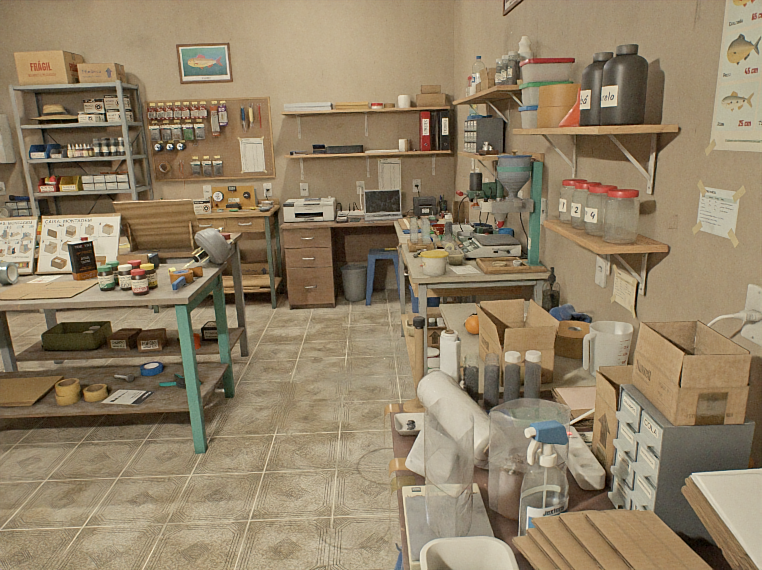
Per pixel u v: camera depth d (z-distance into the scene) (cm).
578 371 170.0
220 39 484.4
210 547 207.5
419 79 497.7
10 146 498.5
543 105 191.6
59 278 288.1
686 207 141.5
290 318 467.5
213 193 500.5
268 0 477.3
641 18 160.4
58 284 272.7
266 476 250.3
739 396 89.7
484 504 110.8
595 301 201.8
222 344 319.0
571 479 117.8
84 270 282.6
